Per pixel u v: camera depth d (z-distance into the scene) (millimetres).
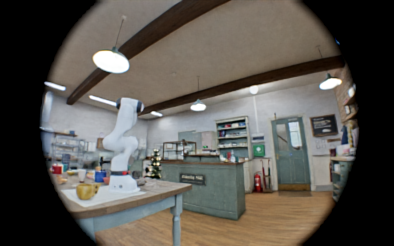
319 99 3505
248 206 2664
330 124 3253
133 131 6474
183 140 3075
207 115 5374
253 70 3160
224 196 2269
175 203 1083
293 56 2617
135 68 3007
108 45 2271
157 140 6611
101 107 5338
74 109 4470
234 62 2885
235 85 3564
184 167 2811
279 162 3786
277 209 2372
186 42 2336
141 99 4716
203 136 4662
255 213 2294
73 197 643
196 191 2560
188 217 2243
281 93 4098
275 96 4180
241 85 3477
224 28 2053
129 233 1634
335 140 3116
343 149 2165
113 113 5751
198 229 1832
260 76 3254
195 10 1547
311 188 3226
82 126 4648
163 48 2458
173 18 1645
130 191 872
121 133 962
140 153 6617
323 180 3080
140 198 766
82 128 4640
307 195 2910
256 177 3794
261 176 3928
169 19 1660
